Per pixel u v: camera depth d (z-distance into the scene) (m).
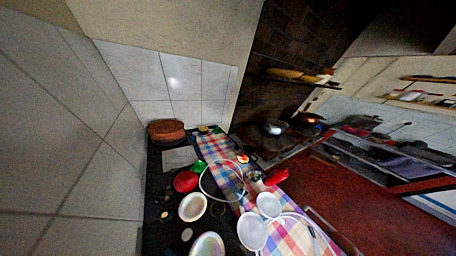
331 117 2.057
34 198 0.121
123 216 0.254
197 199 0.395
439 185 1.100
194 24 0.444
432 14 0.747
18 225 0.105
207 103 0.761
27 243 0.107
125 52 0.405
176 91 0.598
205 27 0.467
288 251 0.316
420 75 1.175
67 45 0.239
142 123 0.640
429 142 1.318
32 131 0.136
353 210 1.112
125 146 0.363
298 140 1.226
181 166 0.531
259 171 0.570
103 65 0.379
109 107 0.336
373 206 1.182
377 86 1.538
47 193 0.133
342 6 0.708
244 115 1.095
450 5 0.698
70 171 0.167
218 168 0.552
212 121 0.928
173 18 0.405
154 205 0.374
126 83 0.471
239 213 0.386
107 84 0.367
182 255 0.283
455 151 1.207
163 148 0.629
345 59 1.257
